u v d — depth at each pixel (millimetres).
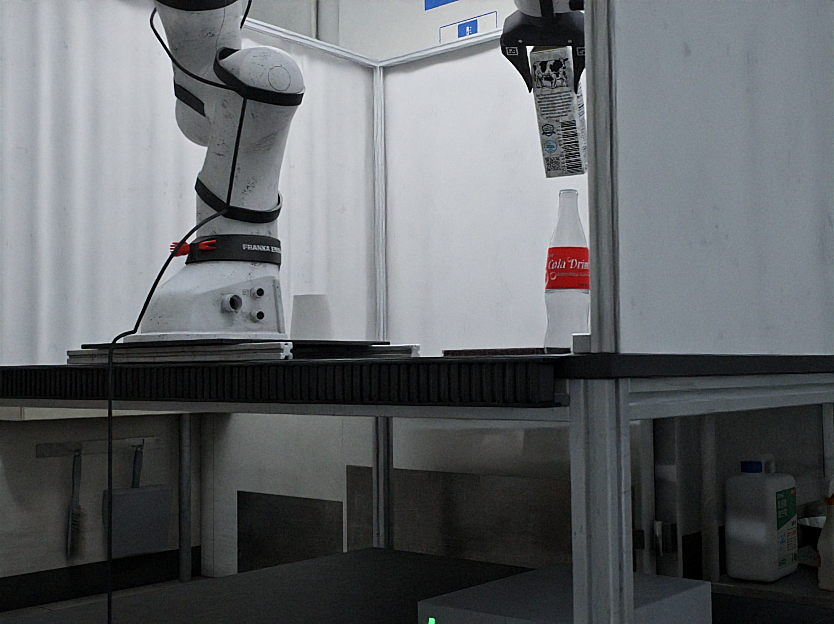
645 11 957
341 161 2769
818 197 1279
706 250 1059
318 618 1970
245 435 3481
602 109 927
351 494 3042
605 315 918
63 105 2150
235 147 1348
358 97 2820
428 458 2854
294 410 1180
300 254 2640
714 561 2419
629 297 918
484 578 2327
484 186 2648
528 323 2537
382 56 3016
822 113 1322
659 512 2475
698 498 2524
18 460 3149
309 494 3269
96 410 3143
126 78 2271
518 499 2651
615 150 935
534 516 2617
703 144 1063
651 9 968
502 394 950
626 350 913
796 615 1950
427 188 2765
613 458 929
